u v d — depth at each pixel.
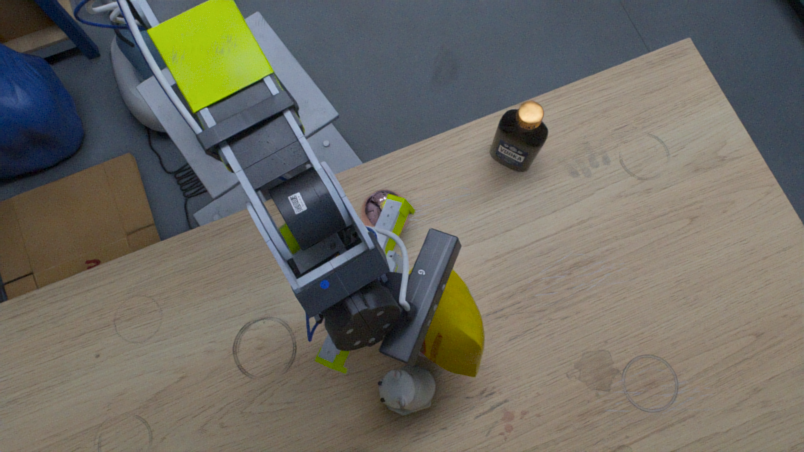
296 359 0.796
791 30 1.913
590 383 0.792
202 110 0.475
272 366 0.794
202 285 0.820
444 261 0.564
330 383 0.789
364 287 0.500
